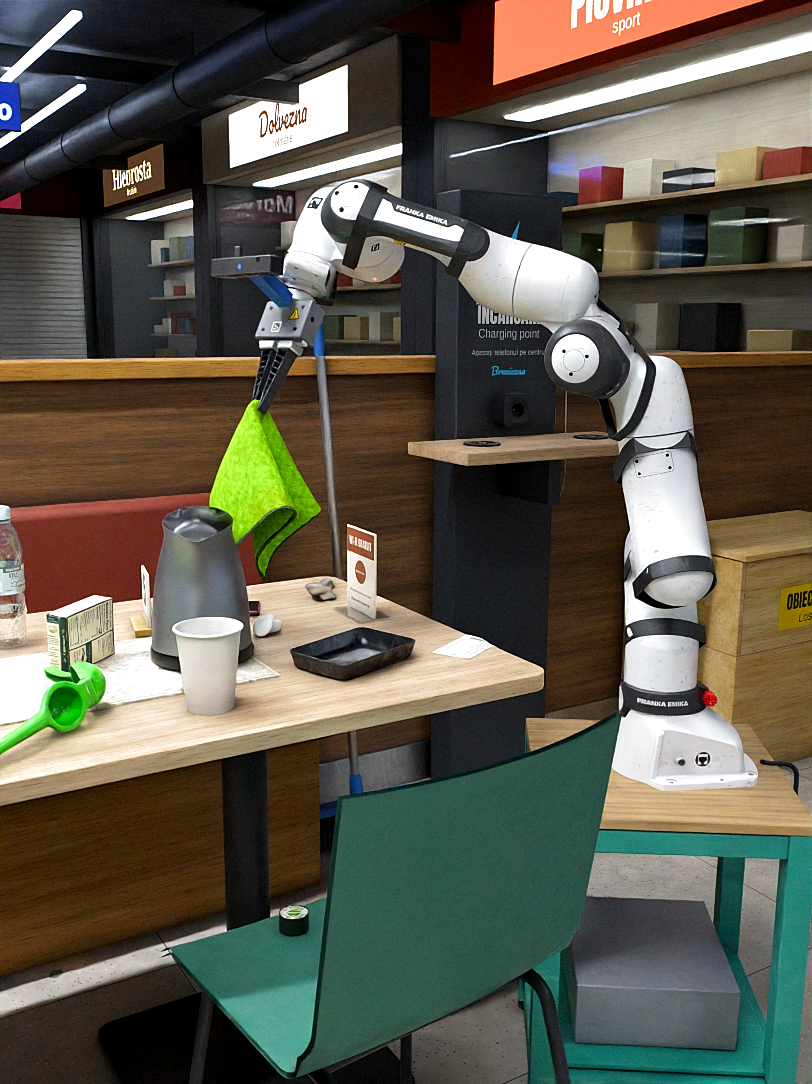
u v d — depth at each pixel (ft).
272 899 7.636
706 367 10.659
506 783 3.546
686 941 5.696
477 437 8.877
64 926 6.873
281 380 5.392
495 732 9.541
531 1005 5.138
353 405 8.668
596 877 7.971
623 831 4.923
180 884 7.255
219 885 7.414
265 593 6.499
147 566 7.731
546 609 9.599
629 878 7.960
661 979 5.363
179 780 7.115
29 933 6.759
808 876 4.901
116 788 6.893
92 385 7.557
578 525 10.147
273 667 5.102
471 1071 5.891
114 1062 5.866
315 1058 3.616
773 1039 5.079
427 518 9.236
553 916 4.058
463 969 3.760
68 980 6.680
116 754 4.062
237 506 5.310
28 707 4.517
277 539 5.614
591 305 5.092
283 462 5.472
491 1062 5.964
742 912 7.509
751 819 4.914
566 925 4.184
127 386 7.687
